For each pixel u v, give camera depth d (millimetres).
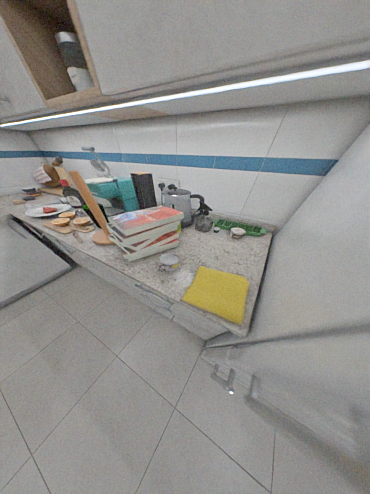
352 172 293
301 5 163
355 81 266
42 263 1172
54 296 1218
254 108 436
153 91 322
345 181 300
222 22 196
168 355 877
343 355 125
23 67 398
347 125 376
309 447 142
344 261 183
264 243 611
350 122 370
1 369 815
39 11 366
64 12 372
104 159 915
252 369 266
